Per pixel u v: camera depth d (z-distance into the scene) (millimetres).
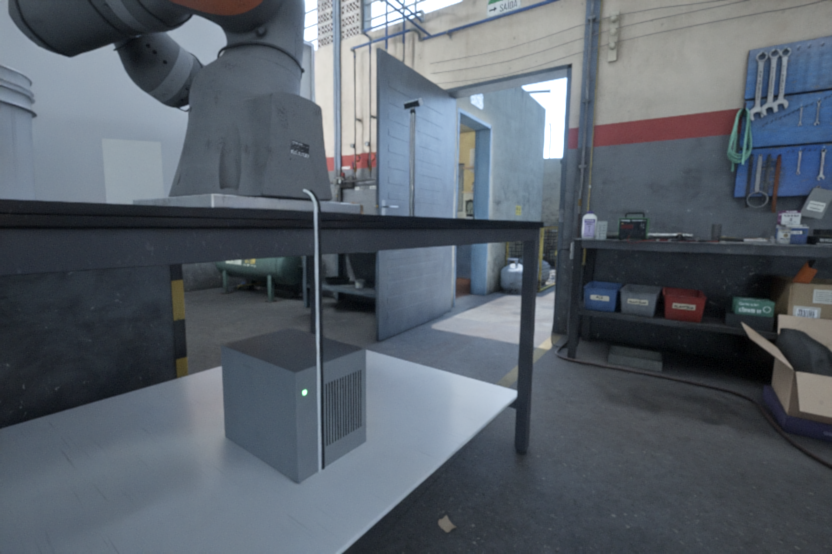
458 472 1420
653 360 2636
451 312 4026
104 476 1012
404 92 3017
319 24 4463
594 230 2651
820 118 2284
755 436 1692
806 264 2012
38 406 1552
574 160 3094
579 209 3029
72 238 386
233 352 1129
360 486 986
